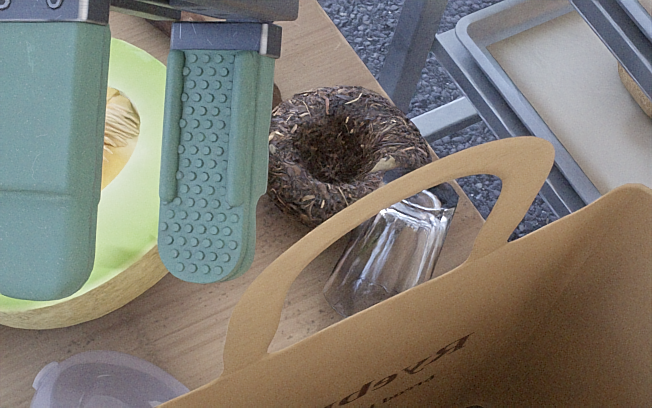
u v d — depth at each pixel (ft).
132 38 2.524
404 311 1.560
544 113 4.084
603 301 1.793
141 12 1.431
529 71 4.144
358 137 2.369
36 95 1.176
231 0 1.320
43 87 1.173
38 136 1.176
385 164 2.317
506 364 2.122
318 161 2.390
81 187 1.178
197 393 1.437
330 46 2.560
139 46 2.518
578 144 4.050
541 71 4.149
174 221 1.478
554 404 2.053
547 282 1.807
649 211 1.607
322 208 2.275
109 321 2.279
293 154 2.305
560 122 4.077
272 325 1.360
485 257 1.533
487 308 1.748
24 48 1.180
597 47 4.211
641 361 1.772
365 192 2.289
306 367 1.560
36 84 1.176
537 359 2.046
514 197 1.392
